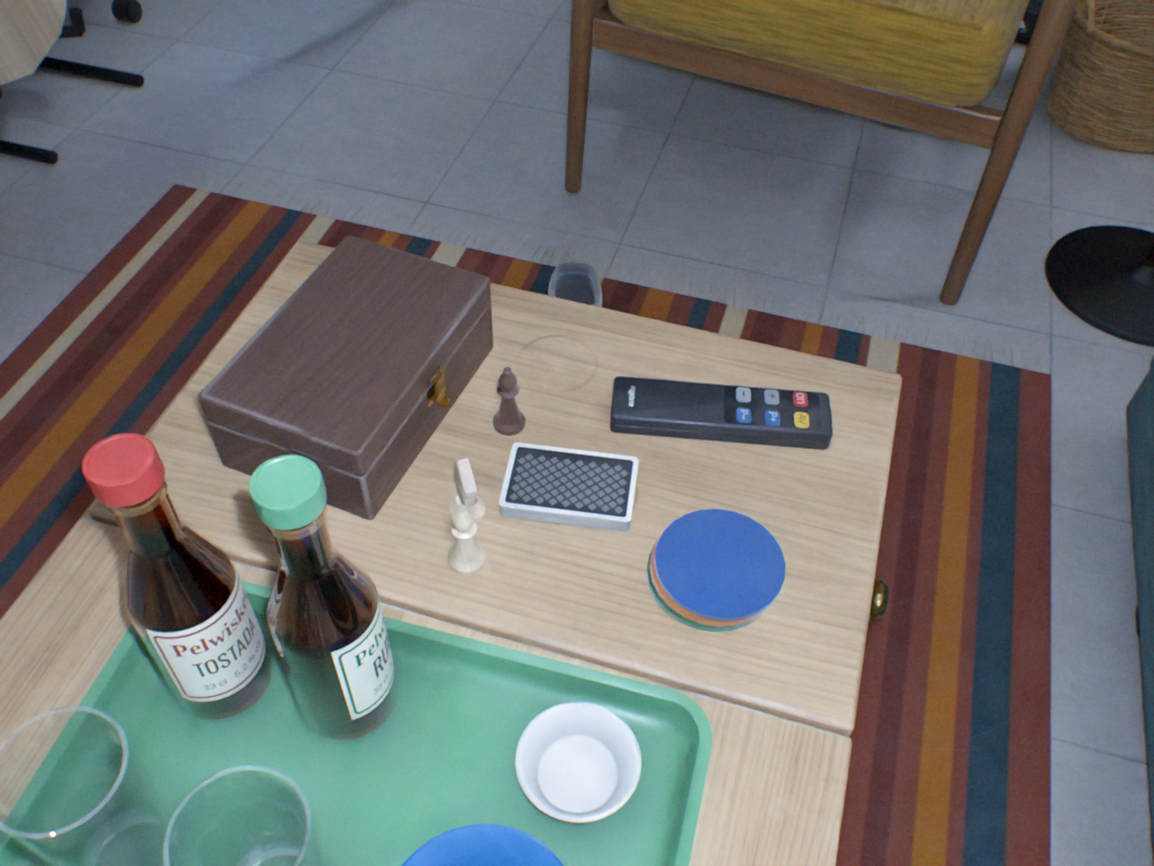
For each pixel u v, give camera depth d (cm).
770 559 70.8
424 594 70.0
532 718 63.6
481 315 81.0
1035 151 183.7
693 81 196.5
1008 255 164.0
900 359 147.2
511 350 85.8
